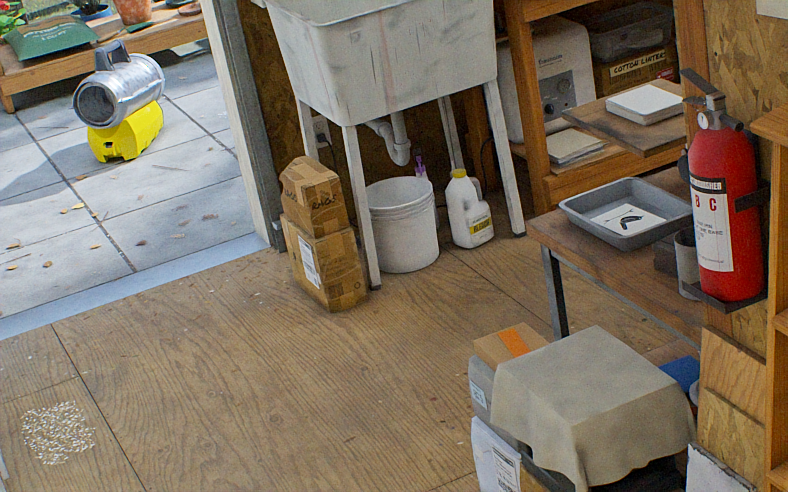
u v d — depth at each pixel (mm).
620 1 5237
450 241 4762
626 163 4706
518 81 4552
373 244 4477
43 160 6196
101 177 5885
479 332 4175
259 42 4706
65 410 4180
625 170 4714
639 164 4730
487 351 3225
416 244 4569
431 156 5113
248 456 3788
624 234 3152
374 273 4512
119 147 5951
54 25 7018
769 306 2256
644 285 2949
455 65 4370
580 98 4890
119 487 3760
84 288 4928
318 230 4341
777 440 2354
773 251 2208
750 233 2373
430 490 3511
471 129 5023
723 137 2314
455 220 4663
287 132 4850
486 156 5014
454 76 4383
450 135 4926
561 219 3301
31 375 4415
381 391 3970
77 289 4930
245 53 4630
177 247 5107
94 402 4194
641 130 2948
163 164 5897
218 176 5667
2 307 4903
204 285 4783
